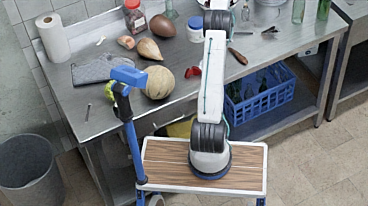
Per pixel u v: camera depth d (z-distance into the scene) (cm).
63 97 247.1
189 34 260.8
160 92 234.0
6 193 279.8
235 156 224.4
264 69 337.8
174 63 256.2
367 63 336.4
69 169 324.4
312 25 266.6
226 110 311.8
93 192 313.5
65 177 321.0
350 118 335.4
